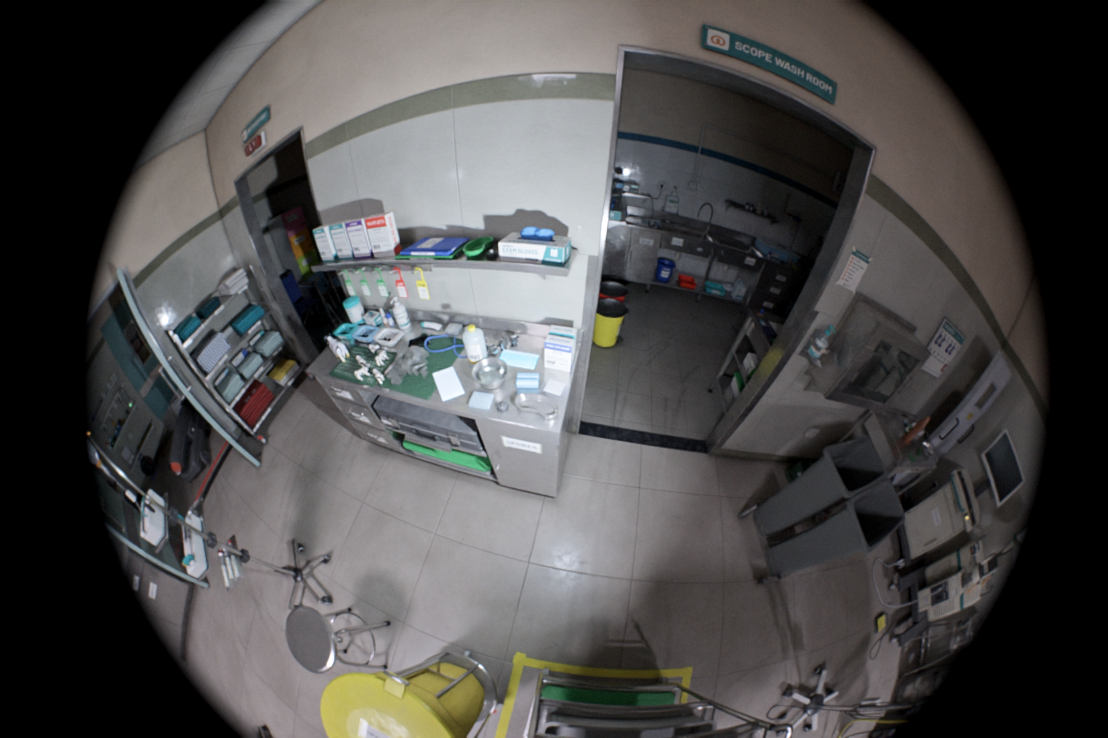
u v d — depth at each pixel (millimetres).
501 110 675
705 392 2334
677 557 1390
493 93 626
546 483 1421
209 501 1011
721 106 1990
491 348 1243
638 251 3142
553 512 1585
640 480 1753
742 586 1217
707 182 2770
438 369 1189
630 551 1427
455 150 795
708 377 2471
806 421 1458
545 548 1428
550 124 704
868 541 709
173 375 590
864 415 1287
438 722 300
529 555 1393
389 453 1757
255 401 1524
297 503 1341
